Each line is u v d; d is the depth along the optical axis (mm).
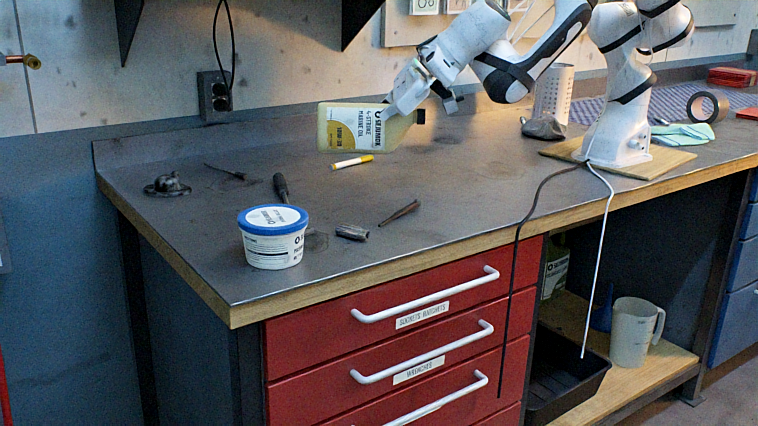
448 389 1382
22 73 1403
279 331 1066
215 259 1123
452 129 2008
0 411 1563
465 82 2168
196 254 1139
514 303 1425
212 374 1318
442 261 1233
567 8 1297
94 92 1500
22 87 1412
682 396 2265
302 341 1102
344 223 1223
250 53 1693
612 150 1669
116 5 1452
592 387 1925
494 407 1507
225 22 1629
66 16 1418
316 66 1819
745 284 2150
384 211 1355
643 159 1707
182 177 1515
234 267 1097
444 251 1227
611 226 2419
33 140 1453
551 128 1911
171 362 1561
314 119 1855
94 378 1718
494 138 1924
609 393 1987
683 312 2249
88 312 1652
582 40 2450
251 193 1430
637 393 1994
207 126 1676
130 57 1523
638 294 2381
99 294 1654
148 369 1718
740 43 3138
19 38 1378
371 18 1875
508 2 2094
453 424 1433
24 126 1438
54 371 1649
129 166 1578
